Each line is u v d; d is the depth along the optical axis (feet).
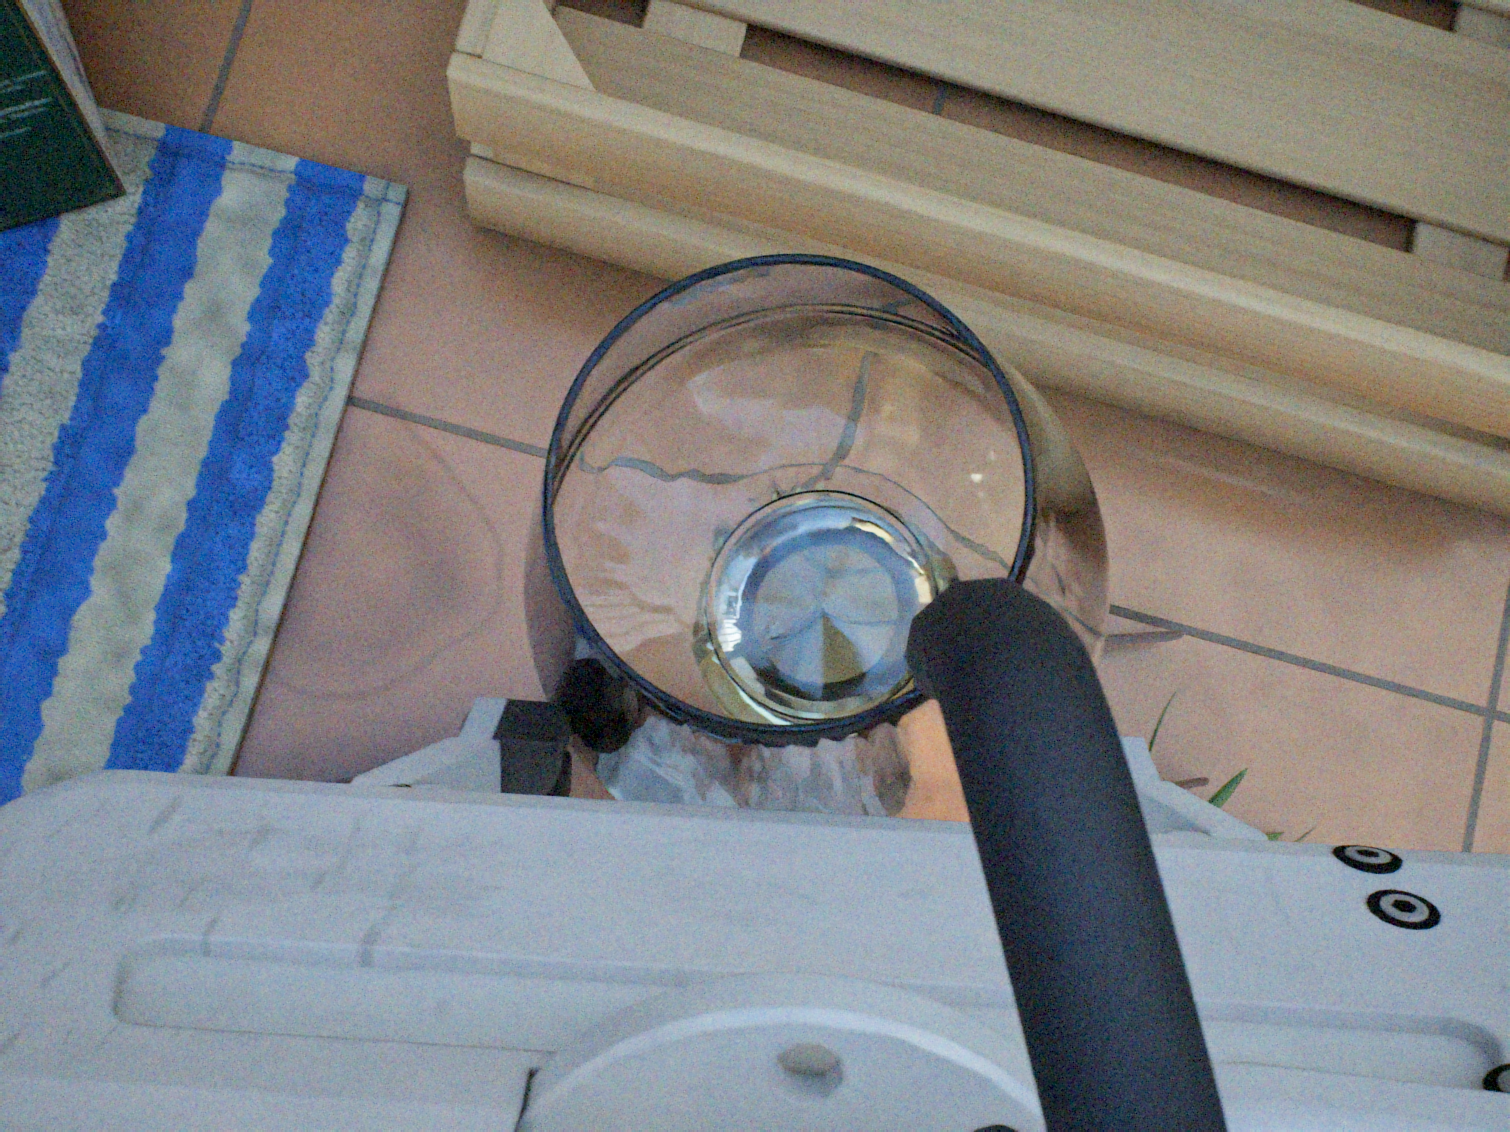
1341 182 1.713
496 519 1.604
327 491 1.591
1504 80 1.751
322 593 1.576
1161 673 1.653
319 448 1.581
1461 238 1.739
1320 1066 0.581
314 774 1.549
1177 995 0.206
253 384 1.584
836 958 0.613
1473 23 1.780
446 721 1.570
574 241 1.618
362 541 1.587
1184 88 1.710
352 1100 0.525
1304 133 1.717
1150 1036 0.202
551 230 1.605
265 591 1.555
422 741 1.565
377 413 1.608
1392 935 0.645
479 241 1.645
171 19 1.646
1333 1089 0.502
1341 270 1.698
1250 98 1.716
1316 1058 0.586
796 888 0.654
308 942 0.606
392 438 1.606
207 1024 0.572
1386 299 1.698
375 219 1.623
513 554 1.601
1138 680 1.649
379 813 0.690
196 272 1.594
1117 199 1.683
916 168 1.665
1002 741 0.215
